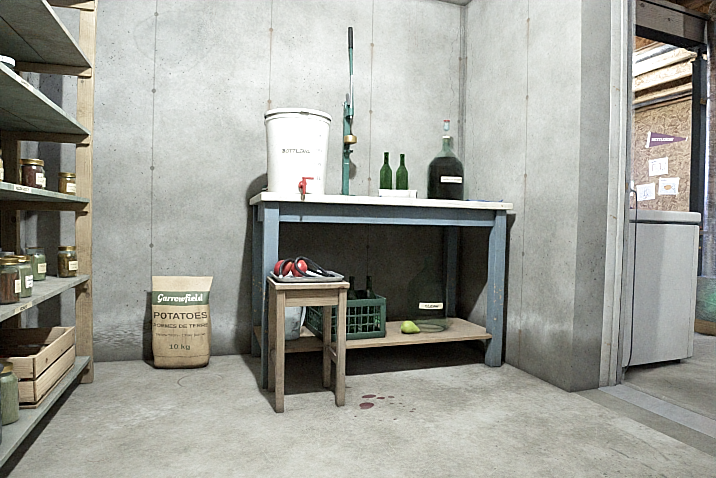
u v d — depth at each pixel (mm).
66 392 1888
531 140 2311
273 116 2020
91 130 1975
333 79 2662
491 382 2173
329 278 1833
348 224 2727
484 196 2712
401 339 2271
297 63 2591
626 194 2102
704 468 1361
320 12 2621
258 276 2488
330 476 1324
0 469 1267
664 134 5825
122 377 2106
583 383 2066
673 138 5704
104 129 2286
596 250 2057
